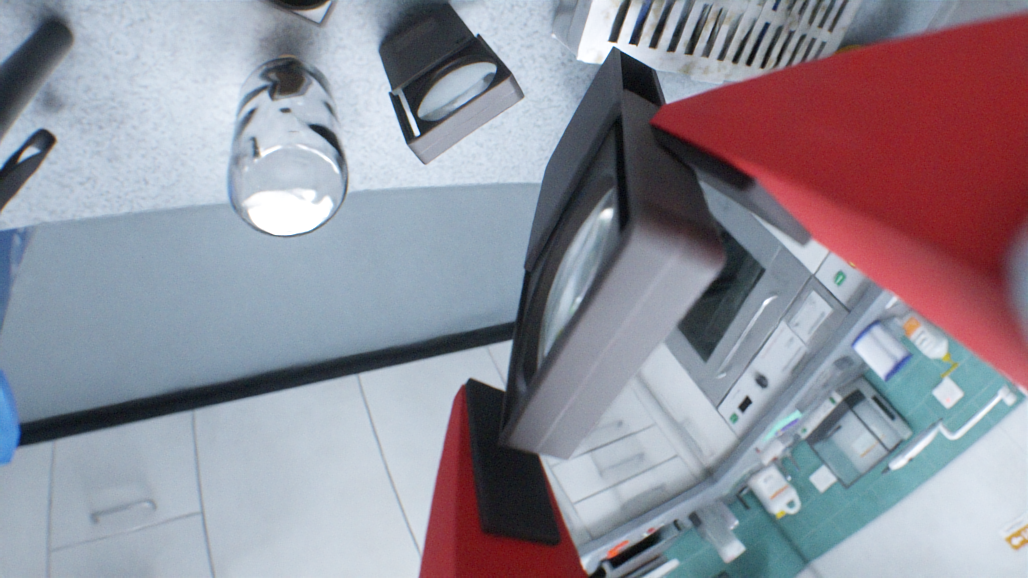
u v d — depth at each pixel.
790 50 0.314
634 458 1.546
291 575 0.849
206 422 0.963
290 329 1.164
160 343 0.875
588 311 0.054
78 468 0.669
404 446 1.247
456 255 1.425
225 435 0.974
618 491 1.468
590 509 1.380
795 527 2.211
